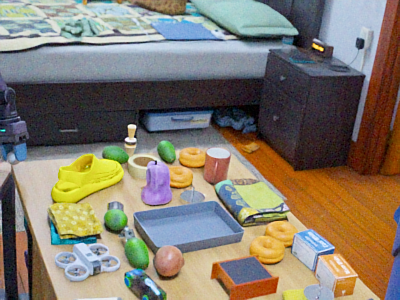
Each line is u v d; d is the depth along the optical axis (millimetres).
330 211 3545
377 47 3877
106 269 1492
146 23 4159
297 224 1890
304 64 3935
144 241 1657
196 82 3975
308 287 1534
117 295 1427
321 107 3875
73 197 1743
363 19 4013
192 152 2147
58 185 1771
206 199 1932
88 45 3624
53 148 3617
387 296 2188
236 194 1915
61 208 1662
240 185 1976
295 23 4503
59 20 3939
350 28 4127
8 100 1779
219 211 1845
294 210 3485
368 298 1599
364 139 4009
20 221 2860
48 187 1812
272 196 1939
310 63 3979
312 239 1707
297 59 3972
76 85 3562
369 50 3974
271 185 3704
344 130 4042
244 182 1997
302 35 4433
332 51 4177
